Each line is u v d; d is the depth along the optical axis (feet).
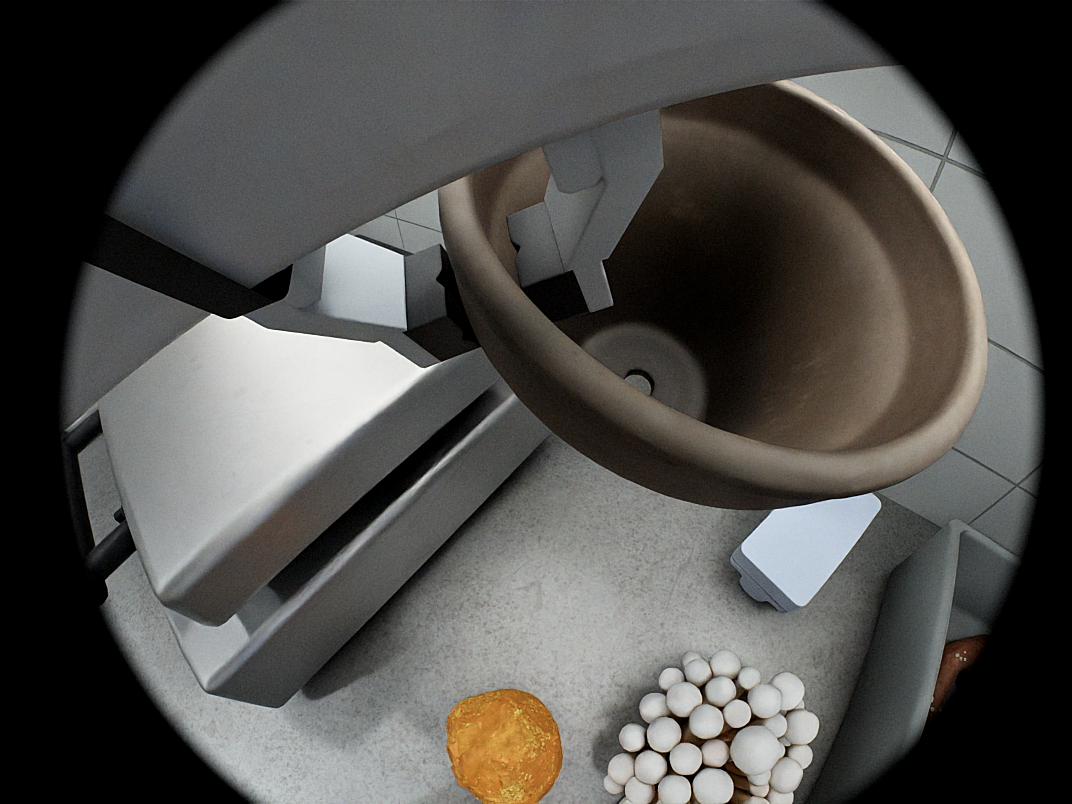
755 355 0.429
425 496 0.853
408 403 0.687
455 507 0.979
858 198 0.289
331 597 0.728
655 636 0.915
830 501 0.875
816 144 0.293
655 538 1.089
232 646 0.588
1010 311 0.635
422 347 0.259
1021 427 0.730
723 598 0.969
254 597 0.655
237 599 0.532
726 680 0.629
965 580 0.782
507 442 1.048
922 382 0.214
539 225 0.233
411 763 0.721
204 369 0.724
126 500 0.513
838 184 0.299
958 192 0.593
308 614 0.689
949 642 0.778
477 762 0.575
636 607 0.965
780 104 0.287
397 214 1.841
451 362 0.738
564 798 0.682
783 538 0.851
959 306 0.208
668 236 0.426
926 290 0.241
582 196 0.182
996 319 0.668
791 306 0.376
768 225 0.365
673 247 0.437
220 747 0.682
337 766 0.700
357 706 0.796
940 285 0.228
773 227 0.362
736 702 0.589
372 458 0.670
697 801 0.511
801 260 0.353
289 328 0.201
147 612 0.880
